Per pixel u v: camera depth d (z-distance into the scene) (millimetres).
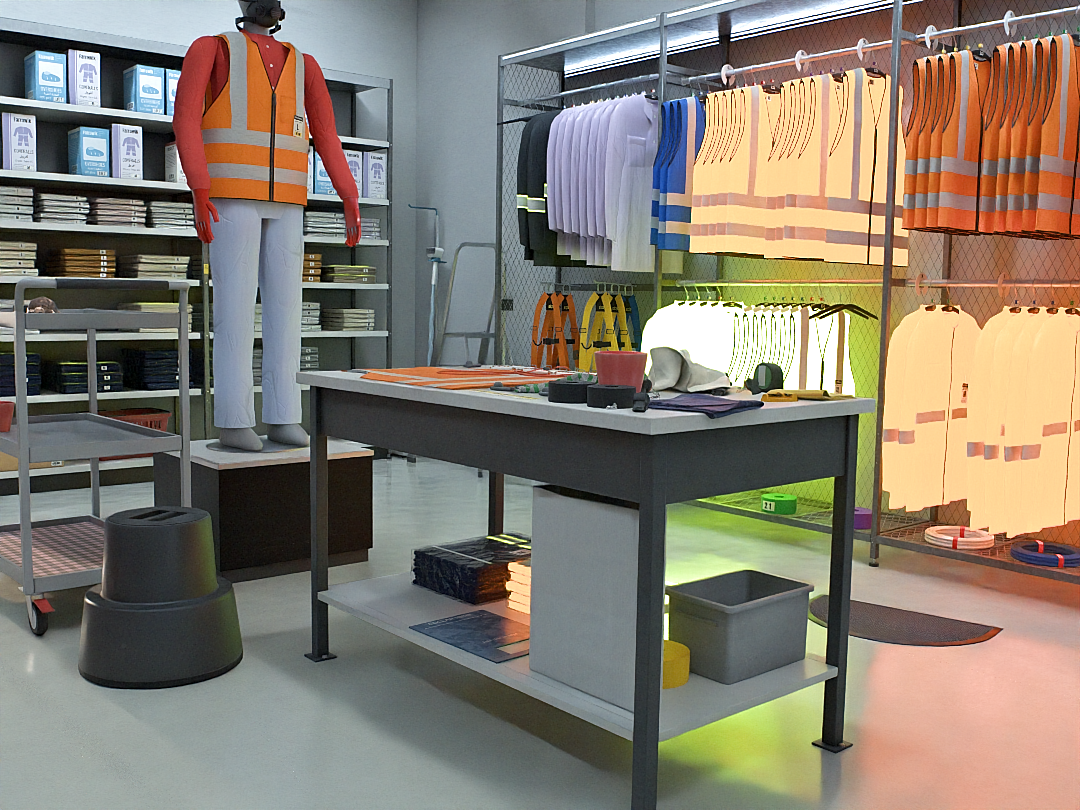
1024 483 3407
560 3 5869
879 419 3965
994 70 3507
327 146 4003
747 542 4399
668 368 2374
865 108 4008
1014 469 3457
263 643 3018
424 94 6902
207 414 5742
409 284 7063
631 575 2038
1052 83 3387
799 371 4213
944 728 2474
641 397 1933
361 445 6382
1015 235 3670
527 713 2541
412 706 2572
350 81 6126
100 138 5272
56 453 3003
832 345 4338
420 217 7006
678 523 4758
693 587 2380
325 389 2807
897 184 4188
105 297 5765
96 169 5273
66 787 2102
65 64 5132
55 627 3118
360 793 2111
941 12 4179
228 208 3758
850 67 4508
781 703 2625
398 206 6957
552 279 6040
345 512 3893
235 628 2833
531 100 5567
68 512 4767
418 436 2484
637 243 4945
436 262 6663
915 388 3729
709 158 4396
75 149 5279
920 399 3763
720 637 2215
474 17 6461
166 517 2819
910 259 4345
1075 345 3528
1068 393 3529
